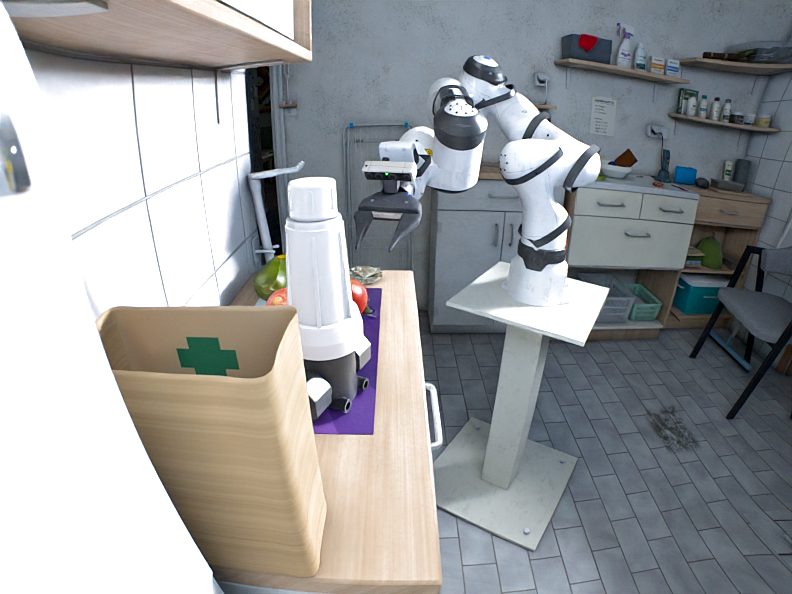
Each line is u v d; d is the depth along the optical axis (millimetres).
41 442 98
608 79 1864
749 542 1014
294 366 244
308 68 1889
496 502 1271
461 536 1175
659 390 1751
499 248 1975
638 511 1183
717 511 1124
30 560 90
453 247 1976
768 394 1638
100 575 115
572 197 1808
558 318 945
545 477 1351
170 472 223
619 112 1942
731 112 1790
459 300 1031
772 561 963
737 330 1928
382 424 433
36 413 98
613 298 2036
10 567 85
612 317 2104
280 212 2239
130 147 375
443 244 1970
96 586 112
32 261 98
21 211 92
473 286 1104
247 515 239
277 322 258
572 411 1670
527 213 942
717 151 1990
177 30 268
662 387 1769
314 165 2120
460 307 1010
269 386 194
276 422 204
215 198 615
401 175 694
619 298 2036
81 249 311
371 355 547
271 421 201
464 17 1762
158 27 247
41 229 101
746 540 1020
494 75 971
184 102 481
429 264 2346
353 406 457
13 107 87
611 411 1652
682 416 1576
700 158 2019
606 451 1450
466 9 1742
